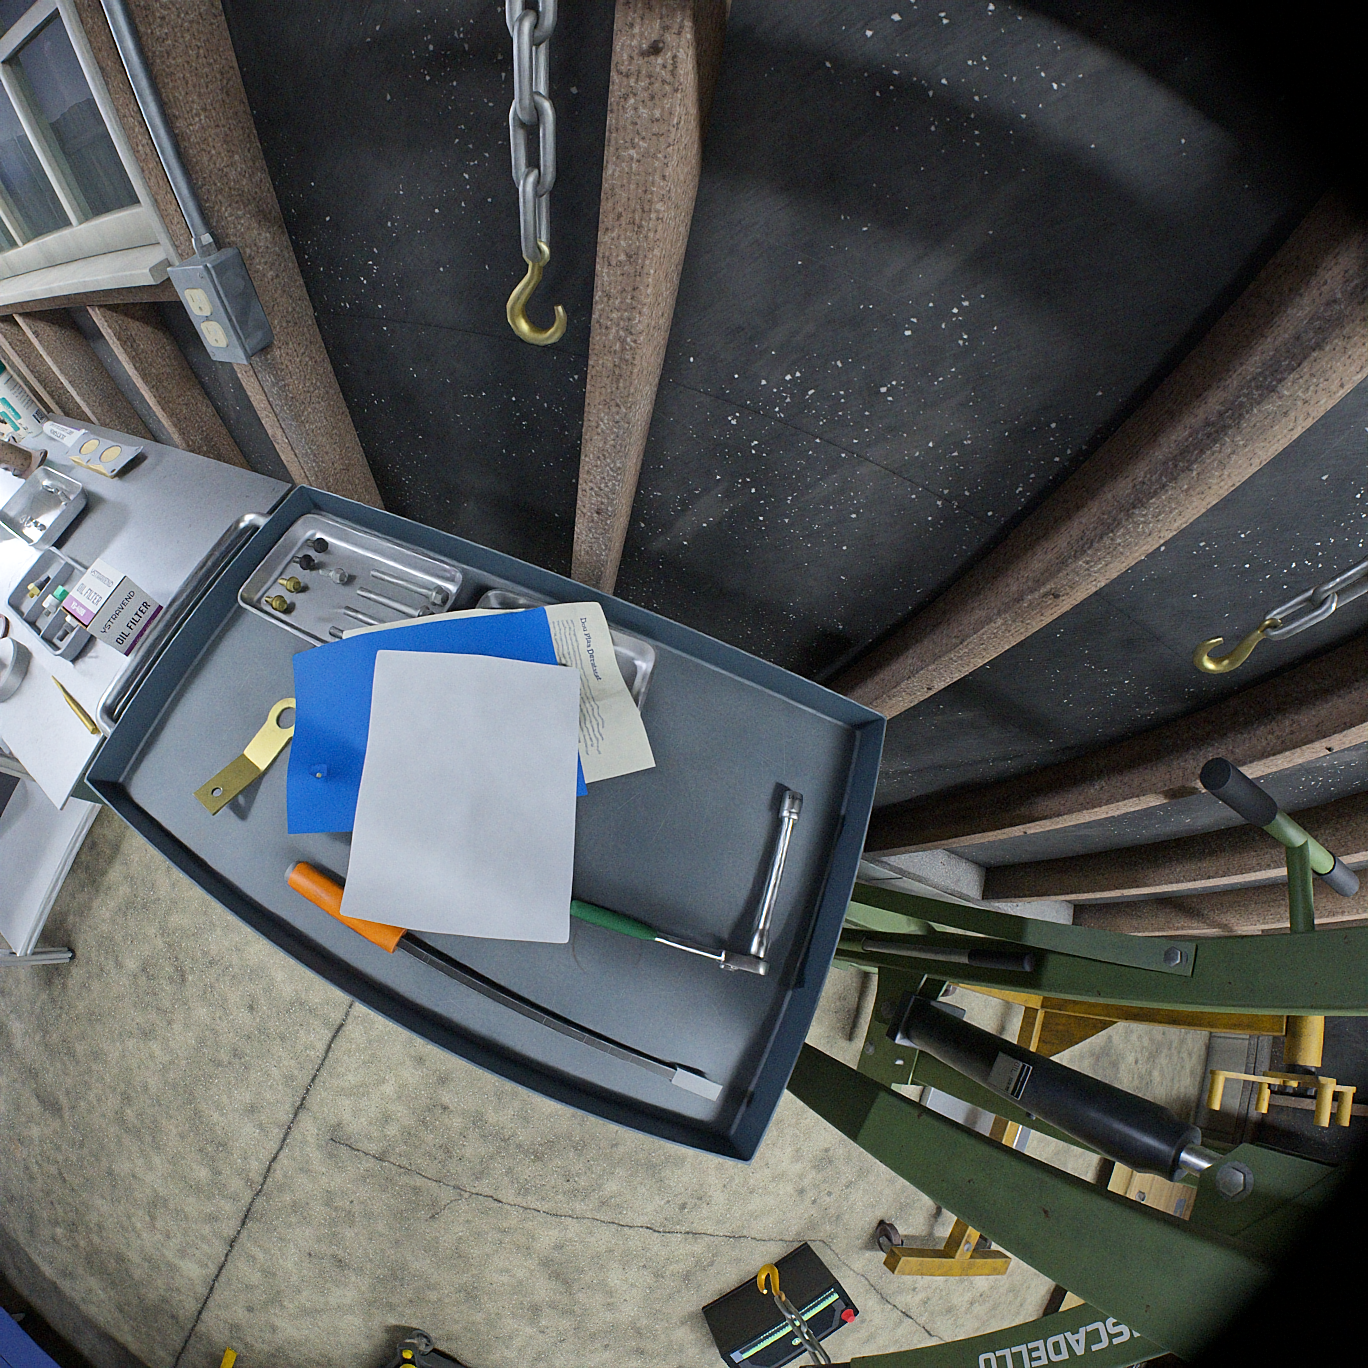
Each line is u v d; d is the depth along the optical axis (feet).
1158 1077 2.617
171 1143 2.683
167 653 1.538
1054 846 2.360
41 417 2.360
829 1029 3.395
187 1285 2.008
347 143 0.875
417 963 1.303
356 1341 2.002
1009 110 0.363
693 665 1.736
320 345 1.619
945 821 2.481
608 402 1.133
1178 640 0.941
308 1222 2.539
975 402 0.882
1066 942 1.182
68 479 1.972
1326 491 0.364
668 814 1.514
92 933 3.431
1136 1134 0.606
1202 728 1.006
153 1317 1.727
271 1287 2.168
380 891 1.350
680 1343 2.098
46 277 1.281
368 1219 2.618
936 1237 2.345
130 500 2.042
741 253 0.878
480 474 2.019
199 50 0.551
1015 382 0.782
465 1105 3.144
